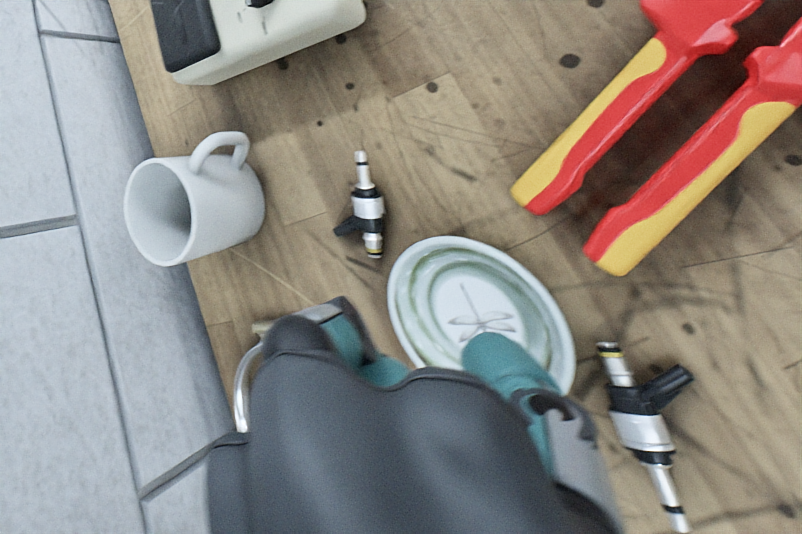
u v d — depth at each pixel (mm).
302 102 442
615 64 300
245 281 460
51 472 362
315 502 127
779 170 252
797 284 244
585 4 314
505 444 130
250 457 149
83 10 644
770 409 245
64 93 554
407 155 376
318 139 427
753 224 256
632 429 262
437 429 135
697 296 266
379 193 379
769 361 247
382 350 371
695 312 266
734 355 255
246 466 159
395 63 390
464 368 215
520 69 333
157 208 470
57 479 362
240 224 429
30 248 439
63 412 387
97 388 412
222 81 508
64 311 428
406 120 379
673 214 258
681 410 265
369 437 136
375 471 130
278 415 146
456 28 363
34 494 349
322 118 427
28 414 373
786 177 250
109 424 403
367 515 123
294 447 137
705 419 259
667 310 273
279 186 448
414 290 350
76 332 425
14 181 463
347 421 140
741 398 252
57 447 373
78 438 384
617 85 281
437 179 360
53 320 419
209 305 484
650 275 279
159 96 568
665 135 282
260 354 440
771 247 251
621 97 279
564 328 284
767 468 243
